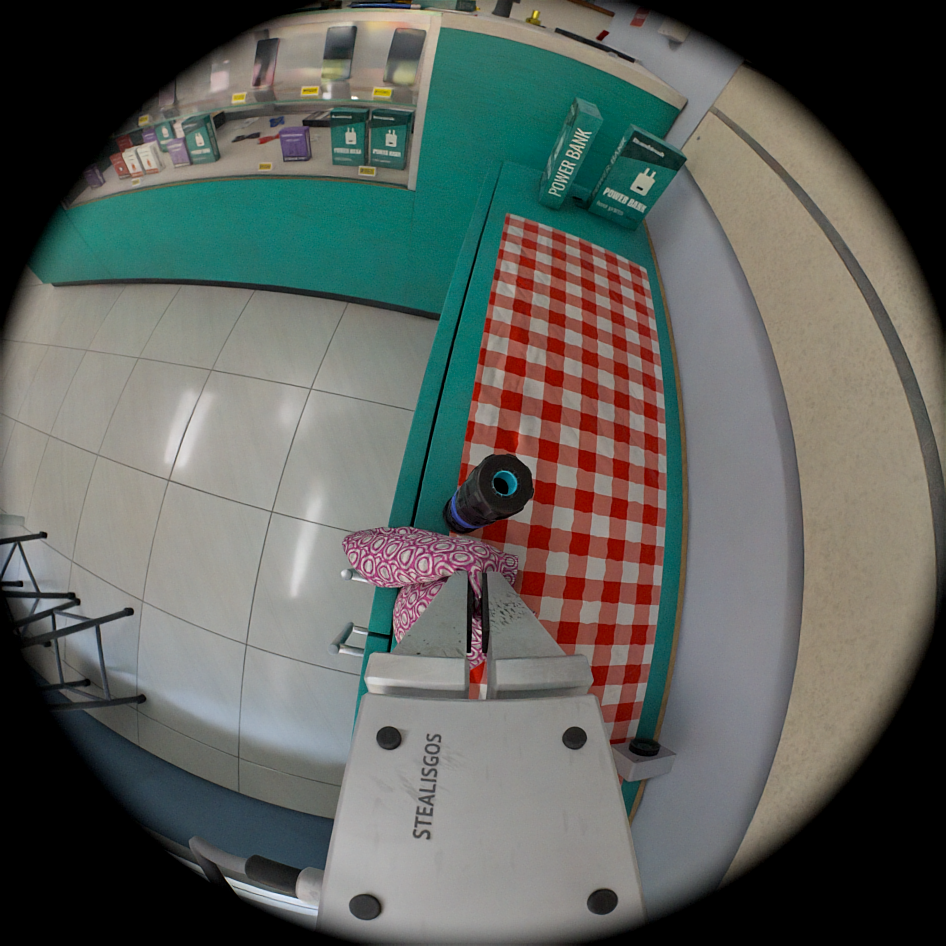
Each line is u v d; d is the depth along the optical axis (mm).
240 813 514
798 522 190
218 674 715
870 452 125
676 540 305
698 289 346
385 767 58
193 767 585
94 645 598
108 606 658
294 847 470
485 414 296
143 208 570
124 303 910
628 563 287
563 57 303
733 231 257
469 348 312
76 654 558
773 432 229
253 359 985
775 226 198
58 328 791
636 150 313
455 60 335
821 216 150
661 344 376
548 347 331
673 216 399
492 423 295
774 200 191
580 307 358
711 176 280
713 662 231
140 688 617
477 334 318
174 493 819
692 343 355
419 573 160
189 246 770
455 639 105
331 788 685
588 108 274
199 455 868
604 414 323
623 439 321
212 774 597
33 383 705
